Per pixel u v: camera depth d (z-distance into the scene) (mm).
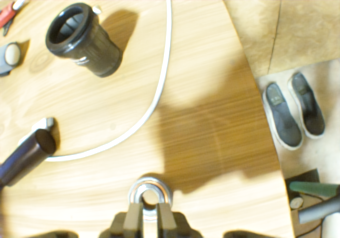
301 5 555
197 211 148
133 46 192
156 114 171
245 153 149
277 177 140
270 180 141
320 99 936
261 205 139
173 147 162
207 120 161
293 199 818
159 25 190
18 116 214
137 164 166
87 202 169
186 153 159
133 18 200
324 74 953
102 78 192
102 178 171
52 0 254
